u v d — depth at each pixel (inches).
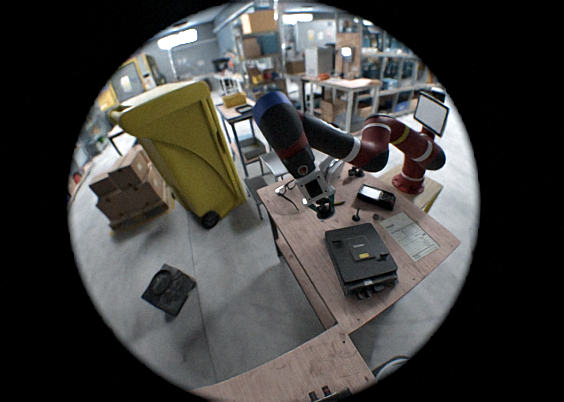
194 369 40.76
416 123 122.94
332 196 21.02
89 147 179.67
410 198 40.60
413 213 29.67
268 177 96.75
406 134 25.50
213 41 278.99
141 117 41.47
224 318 50.10
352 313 20.67
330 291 23.01
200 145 57.79
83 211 101.65
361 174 38.39
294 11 288.75
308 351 17.95
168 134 48.93
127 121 39.41
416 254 24.40
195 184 63.01
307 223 31.55
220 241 70.51
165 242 73.80
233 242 69.33
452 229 58.49
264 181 78.89
